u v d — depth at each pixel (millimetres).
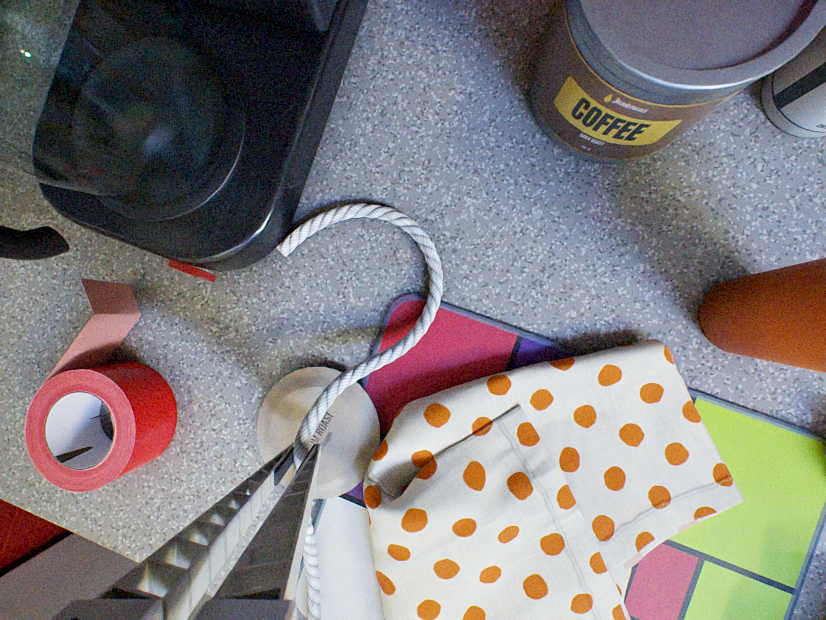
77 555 901
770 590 199
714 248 209
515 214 219
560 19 168
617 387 200
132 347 240
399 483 203
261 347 232
